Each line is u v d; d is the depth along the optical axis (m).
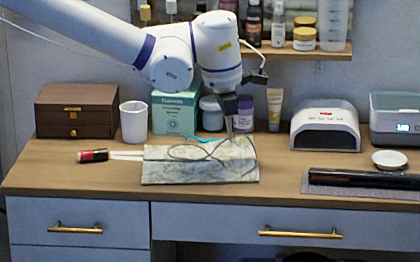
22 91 2.850
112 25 2.198
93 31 2.184
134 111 2.690
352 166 2.528
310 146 2.620
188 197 2.405
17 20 2.762
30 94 2.852
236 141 2.612
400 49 2.690
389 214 2.373
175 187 2.428
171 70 2.208
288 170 2.509
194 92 2.675
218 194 2.395
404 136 2.605
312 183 2.437
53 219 2.469
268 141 2.666
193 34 2.345
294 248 2.980
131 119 2.622
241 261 2.690
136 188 2.425
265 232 2.380
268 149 2.621
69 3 2.173
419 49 2.685
